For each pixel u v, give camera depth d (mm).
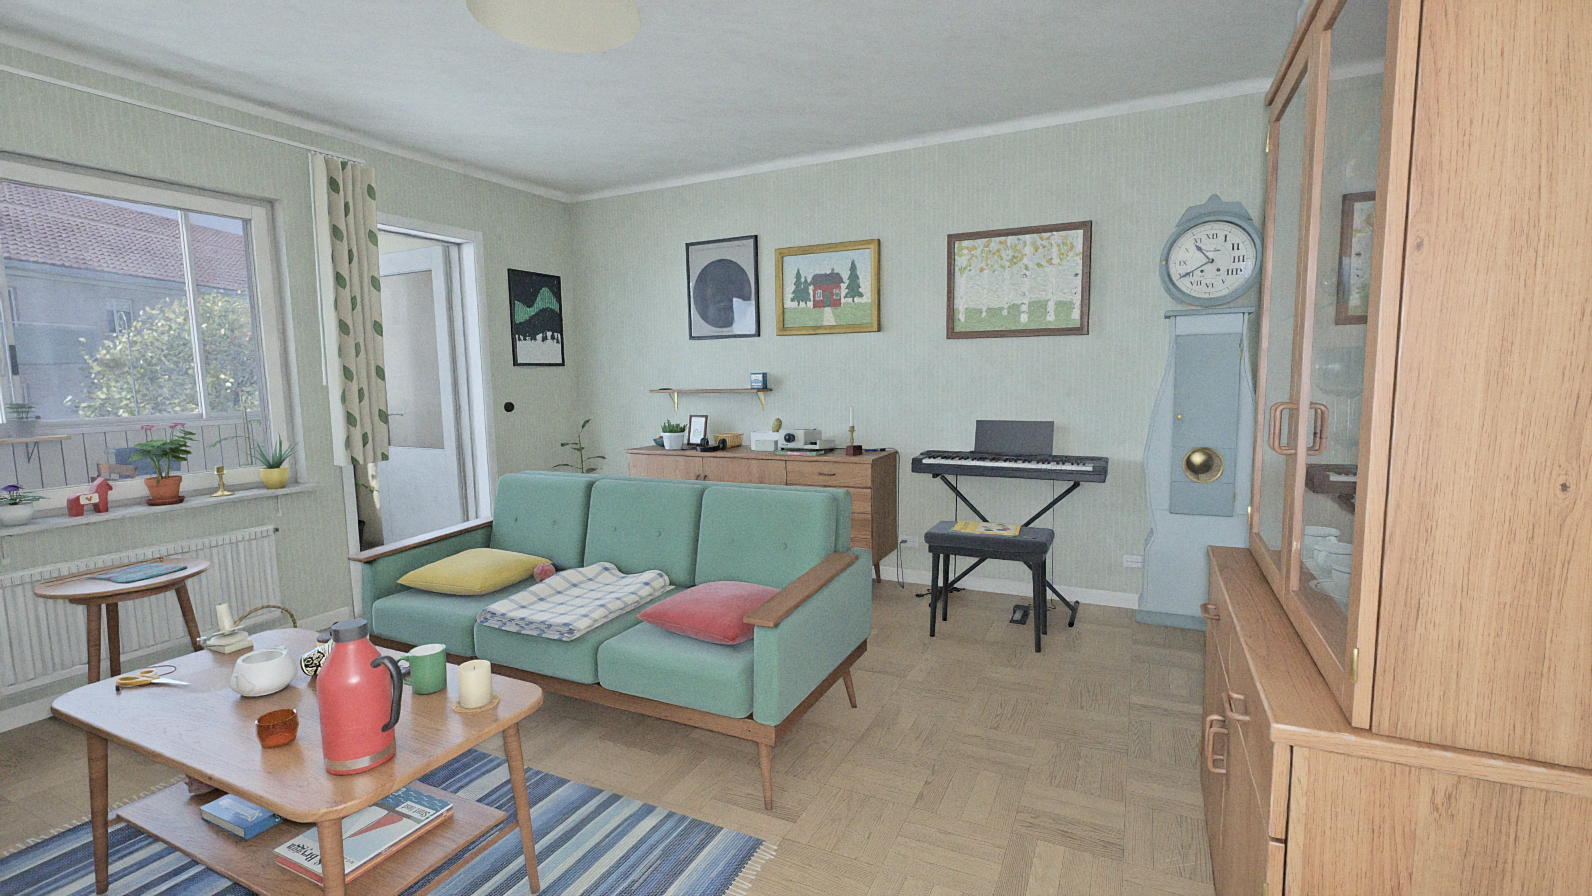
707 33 2654
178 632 2970
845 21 2583
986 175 3752
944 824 1946
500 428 4533
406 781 1331
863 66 2968
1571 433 768
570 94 3204
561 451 5016
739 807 2039
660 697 2082
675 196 4610
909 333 4022
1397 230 816
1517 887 820
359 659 1336
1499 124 768
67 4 2371
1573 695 789
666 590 2684
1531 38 751
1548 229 760
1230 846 1274
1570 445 770
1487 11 763
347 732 1319
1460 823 837
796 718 2089
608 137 3791
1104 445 3634
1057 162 3595
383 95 3176
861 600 2497
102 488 2773
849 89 3207
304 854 1515
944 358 3949
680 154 4107
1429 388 816
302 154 3427
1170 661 2987
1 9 2395
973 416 3912
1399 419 831
